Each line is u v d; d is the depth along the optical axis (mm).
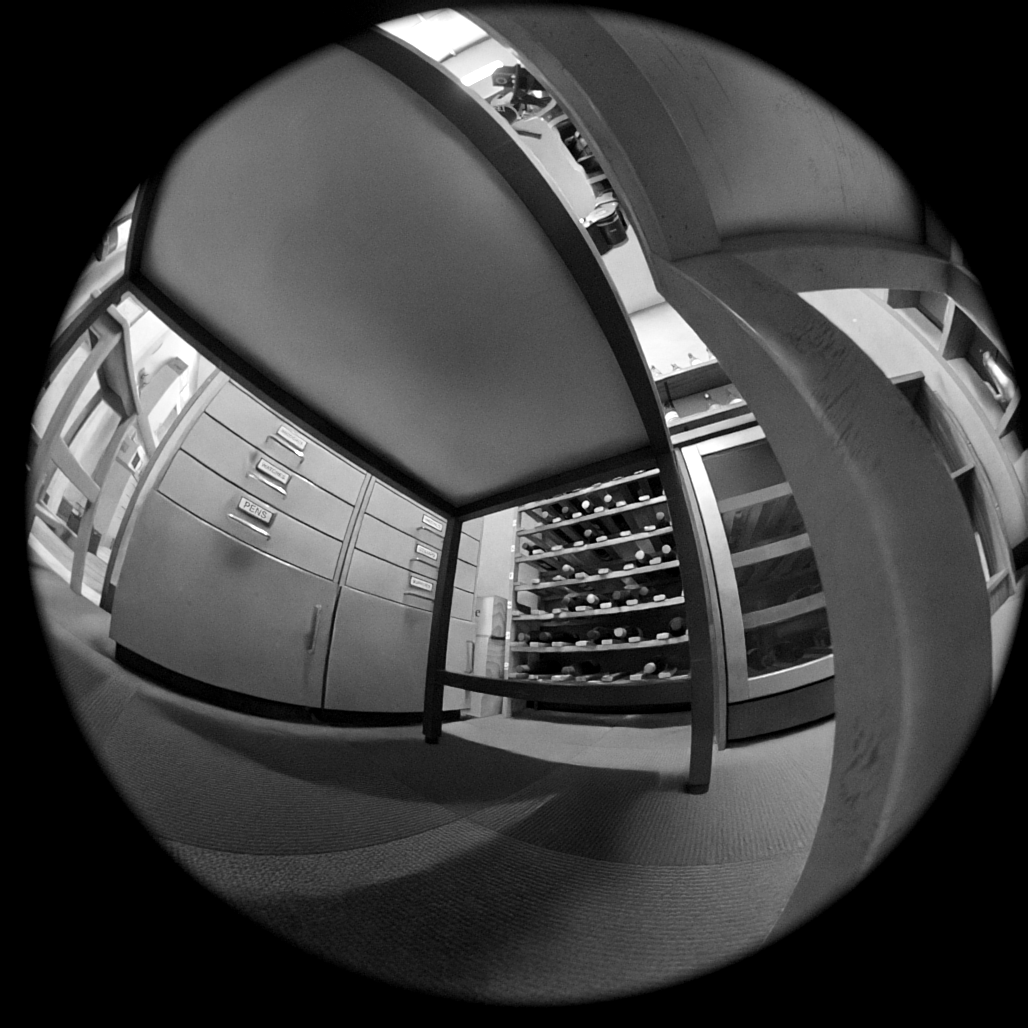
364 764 336
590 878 110
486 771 425
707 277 75
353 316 350
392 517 869
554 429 592
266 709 367
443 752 504
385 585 780
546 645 1094
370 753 396
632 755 492
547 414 556
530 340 414
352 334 379
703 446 767
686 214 68
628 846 159
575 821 237
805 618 695
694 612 413
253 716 313
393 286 317
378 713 628
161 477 261
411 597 851
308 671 480
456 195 207
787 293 52
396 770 352
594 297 311
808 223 52
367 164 138
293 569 534
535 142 907
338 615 607
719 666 498
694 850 115
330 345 390
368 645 653
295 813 119
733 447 713
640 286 1989
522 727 821
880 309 433
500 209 230
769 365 53
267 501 518
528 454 667
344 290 305
